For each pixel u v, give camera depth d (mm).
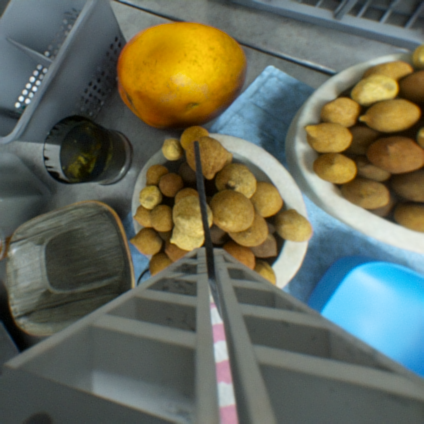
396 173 132
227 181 138
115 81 317
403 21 215
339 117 143
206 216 83
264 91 247
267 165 168
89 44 233
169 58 175
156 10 328
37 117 223
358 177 143
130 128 306
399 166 117
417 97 125
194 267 70
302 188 175
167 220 154
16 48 276
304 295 201
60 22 306
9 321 319
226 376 198
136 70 190
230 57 184
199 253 80
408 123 119
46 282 295
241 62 193
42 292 285
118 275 256
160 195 172
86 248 284
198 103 188
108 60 277
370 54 220
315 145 146
